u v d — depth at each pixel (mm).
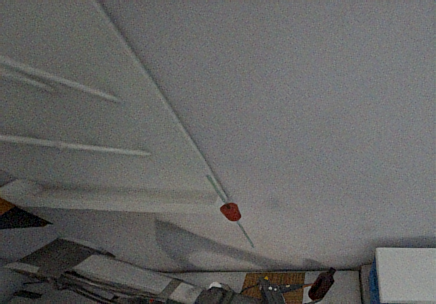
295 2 302
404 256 652
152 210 523
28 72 301
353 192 559
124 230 689
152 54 348
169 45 339
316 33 322
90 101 394
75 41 340
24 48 354
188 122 418
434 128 429
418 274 614
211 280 881
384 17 313
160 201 547
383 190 555
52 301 833
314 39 326
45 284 871
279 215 630
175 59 350
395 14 311
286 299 832
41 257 425
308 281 881
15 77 354
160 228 680
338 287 865
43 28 335
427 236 734
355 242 756
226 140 443
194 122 418
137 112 400
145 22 325
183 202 547
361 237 731
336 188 547
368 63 347
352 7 305
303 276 894
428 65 353
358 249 796
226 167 494
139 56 352
